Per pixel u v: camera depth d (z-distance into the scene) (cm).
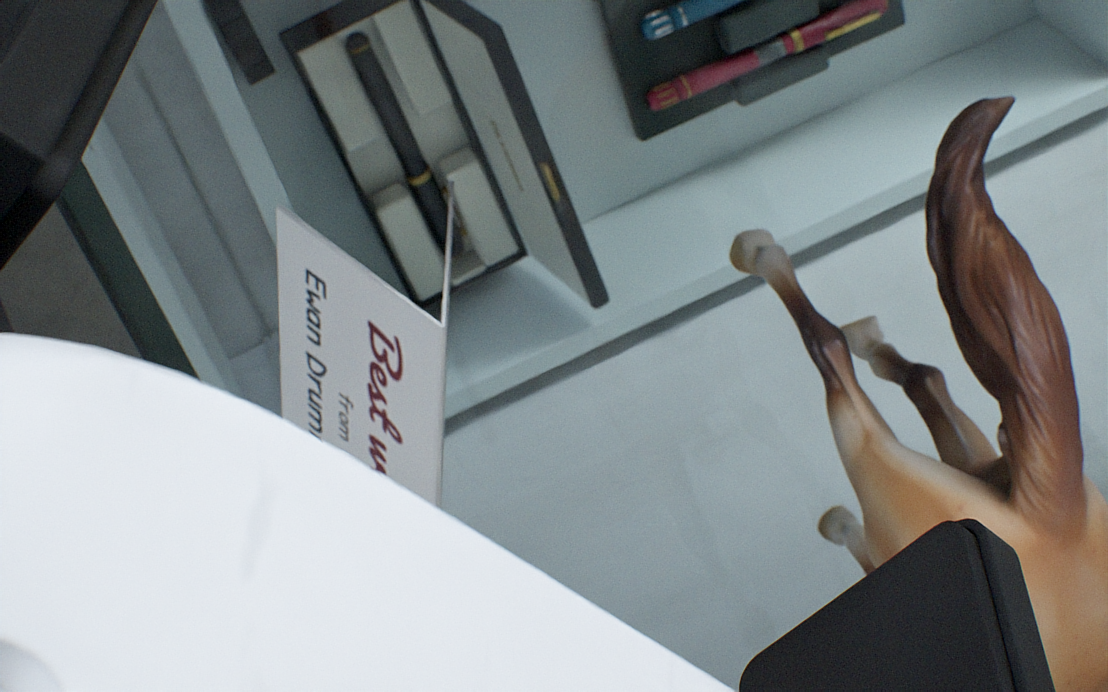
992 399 78.8
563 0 83.7
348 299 34.2
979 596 14.9
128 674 5.8
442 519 7.6
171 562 6.3
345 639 6.6
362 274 33.4
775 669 16.7
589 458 82.9
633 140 90.2
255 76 78.1
